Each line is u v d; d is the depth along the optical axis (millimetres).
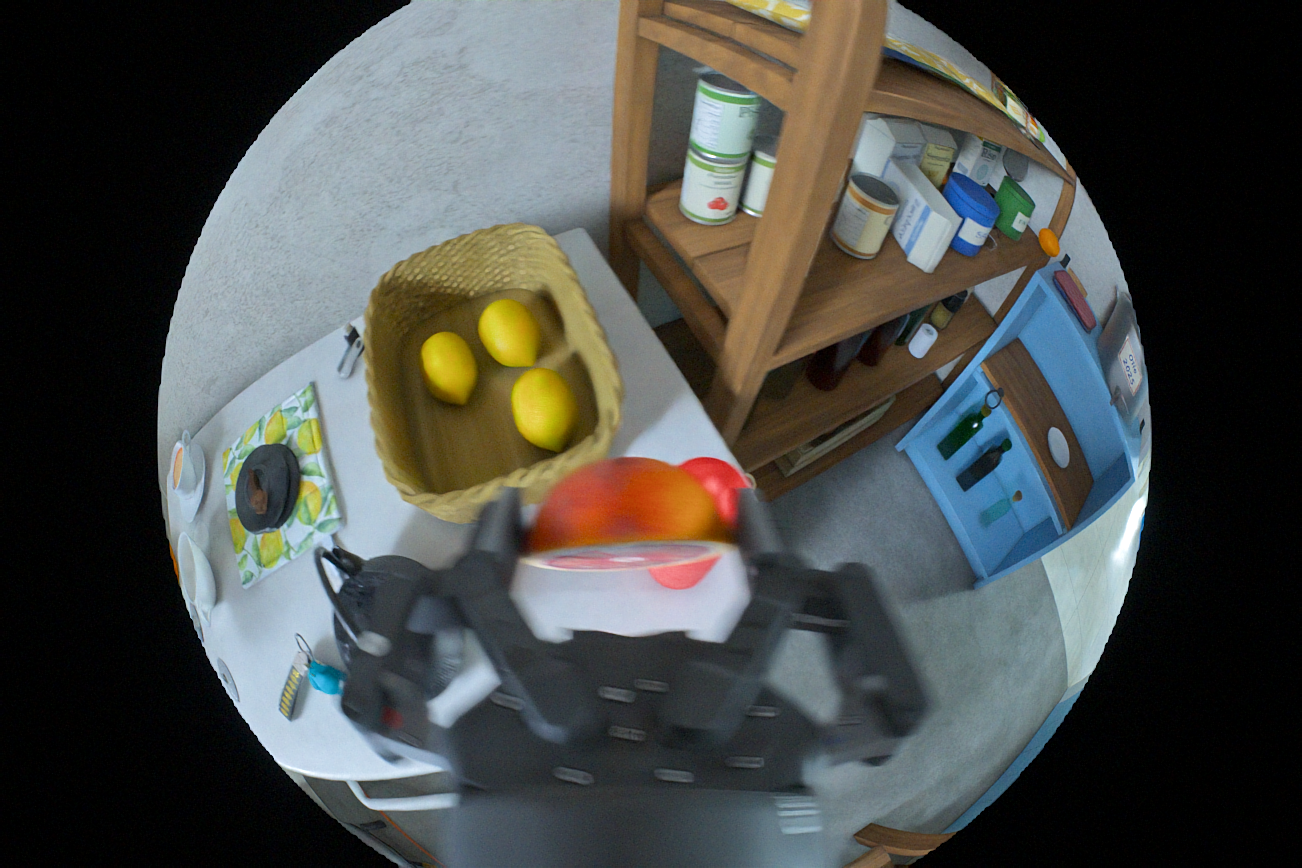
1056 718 848
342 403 493
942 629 1231
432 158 477
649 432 503
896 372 1006
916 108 265
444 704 367
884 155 634
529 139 530
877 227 583
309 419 473
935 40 470
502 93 445
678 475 164
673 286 615
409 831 813
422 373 465
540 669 93
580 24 392
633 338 553
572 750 82
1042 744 730
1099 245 583
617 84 481
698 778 77
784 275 404
